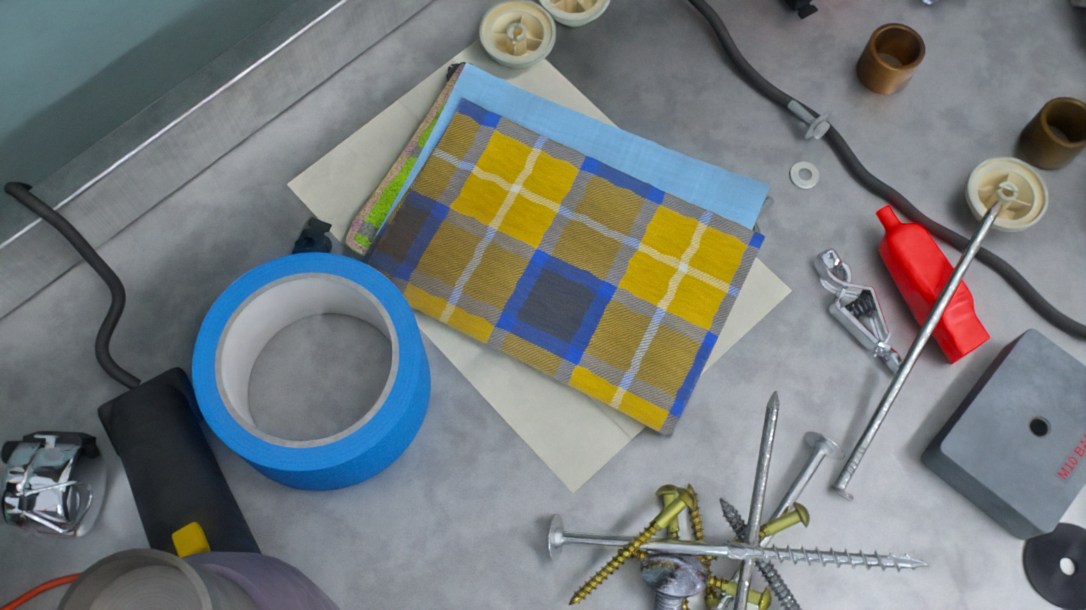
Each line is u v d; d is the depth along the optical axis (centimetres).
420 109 57.4
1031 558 48.9
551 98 57.7
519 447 50.9
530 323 51.1
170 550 41.3
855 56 58.9
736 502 50.0
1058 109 55.7
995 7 60.1
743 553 45.3
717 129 57.2
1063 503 47.6
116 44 60.4
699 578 45.6
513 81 58.0
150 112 51.6
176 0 61.3
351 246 53.0
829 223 55.2
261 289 48.5
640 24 59.5
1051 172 56.4
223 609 26.7
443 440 51.0
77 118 62.6
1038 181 54.4
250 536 42.8
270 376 52.1
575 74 58.3
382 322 50.0
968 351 50.3
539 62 58.5
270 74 54.0
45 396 51.6
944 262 51.6
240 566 32.3
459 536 49.4
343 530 49.4
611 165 54.1
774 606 48.4
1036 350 50.1
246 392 51.4
